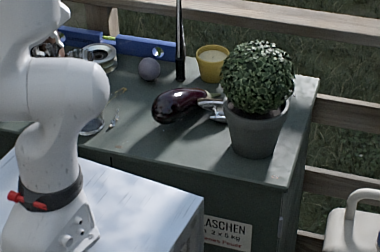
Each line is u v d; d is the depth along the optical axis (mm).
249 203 1610
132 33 4473
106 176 1512
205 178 1606
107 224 1399
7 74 1130
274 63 1460
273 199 1579
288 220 1840
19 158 1240
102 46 1933
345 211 1805
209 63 1799
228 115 1544
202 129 1698
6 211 1431
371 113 1909
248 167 1587
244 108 1492
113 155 1640
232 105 1585
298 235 2281
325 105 1940
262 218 1627
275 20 1795
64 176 1264
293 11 1831
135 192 1471
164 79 1870
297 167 1811
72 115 1162
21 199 1275
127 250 1344
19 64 1140
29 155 1223
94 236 1361
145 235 1374
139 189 1479
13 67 1130
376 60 4180
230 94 1492
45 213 1281
